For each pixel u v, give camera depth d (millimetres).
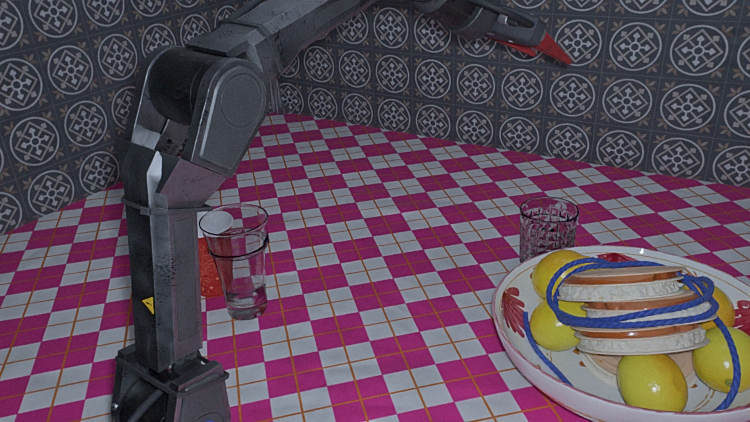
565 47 1289
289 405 794
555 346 792
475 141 1469
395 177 1340
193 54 538
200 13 1457
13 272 1085
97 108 1295
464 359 851
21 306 1002
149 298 553
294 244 1122
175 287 550
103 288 1032
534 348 806
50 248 1146
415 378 824
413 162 1402
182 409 567
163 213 522
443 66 1434
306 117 1673
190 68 523
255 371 849
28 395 837
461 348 869
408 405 785
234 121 528
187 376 572
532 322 806
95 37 1265
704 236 1093
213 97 509
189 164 512
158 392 591
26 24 1159
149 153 518
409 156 1430
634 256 891
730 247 1061
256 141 1542
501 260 1051
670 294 710
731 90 1183
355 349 876
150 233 530
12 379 864
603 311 715
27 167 1207
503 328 774
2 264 1108
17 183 1198
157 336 561
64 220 1233
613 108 1291
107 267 1085
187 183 523
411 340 887
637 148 1300
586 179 1294
